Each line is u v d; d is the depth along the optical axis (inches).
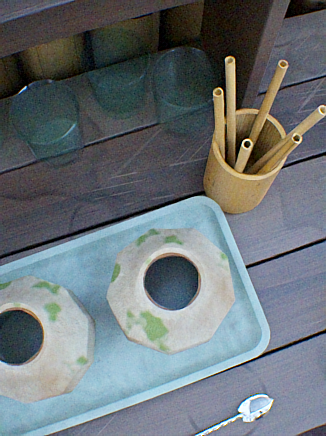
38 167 24.50
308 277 23.34
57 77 26.82
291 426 21.62
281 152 17.50
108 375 21.96
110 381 21.89
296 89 25.76
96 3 12.79
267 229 23.91
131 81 25.74
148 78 25.80
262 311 22.21
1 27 12.38
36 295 18.57
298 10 28.99
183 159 24.69
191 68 25.98
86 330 19.20
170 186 24.34
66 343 18.27
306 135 25.12
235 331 22.52
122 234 23.26
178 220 23.69
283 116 25.36
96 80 25.74
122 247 23.41
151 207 24.14
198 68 25.99
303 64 26.17
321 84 25.87
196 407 21.81
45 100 25.42
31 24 12.69
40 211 23.94
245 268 22.69
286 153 17.34
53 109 25.30
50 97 25.47
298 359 22.38
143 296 18.12
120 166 24.56
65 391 18.99
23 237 23.62
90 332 19.74
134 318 18.72
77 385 21.82
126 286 18.76
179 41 28.34
